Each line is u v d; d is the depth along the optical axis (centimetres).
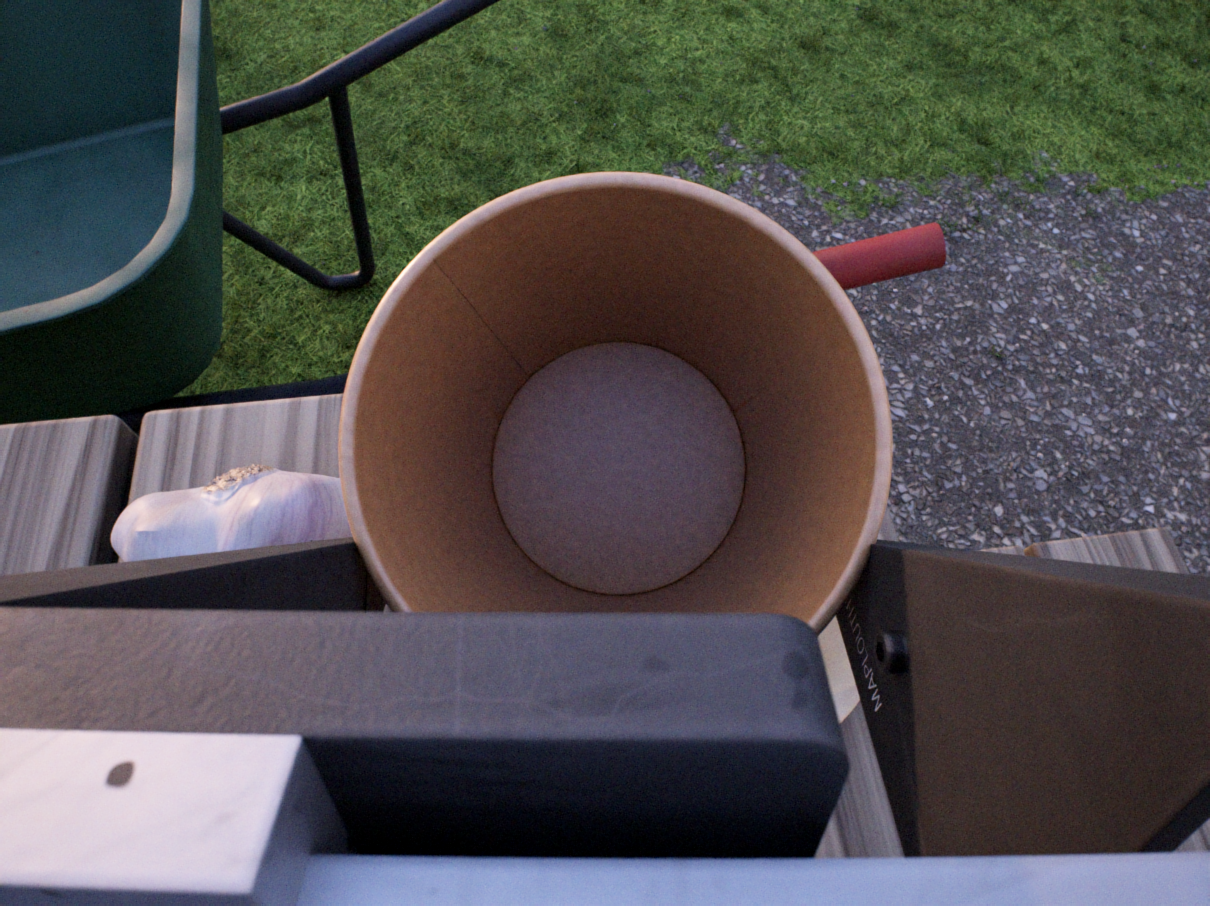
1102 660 6.2
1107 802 6.1
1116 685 6.0
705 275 14.9
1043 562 8.5
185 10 57.5
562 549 19.7
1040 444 115.8
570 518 19.7
